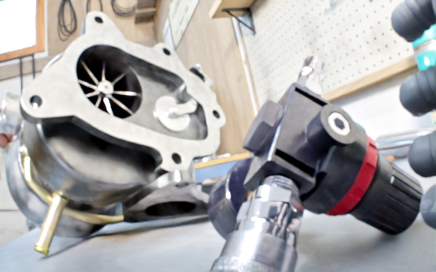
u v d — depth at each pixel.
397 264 0.095
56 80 0.202
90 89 0.247
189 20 1.912
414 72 0.560
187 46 2.060
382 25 0.584
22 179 0.258
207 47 1.688
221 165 1.295
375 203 0.115
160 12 2.734
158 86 0.283
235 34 1.336
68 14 2.987
